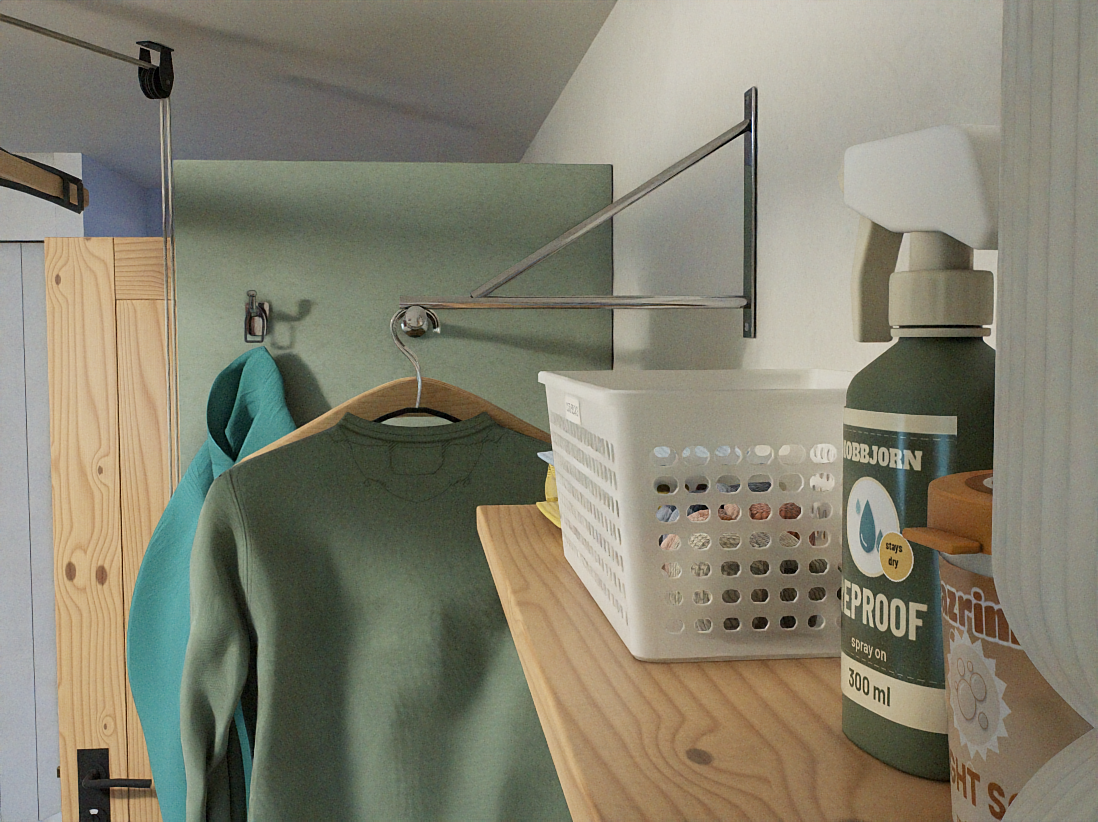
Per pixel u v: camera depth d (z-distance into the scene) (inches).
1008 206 5.96
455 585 51.91
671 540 27.12
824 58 36.17
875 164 17.21
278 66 89.05
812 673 20.83
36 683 134.59
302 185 72.34
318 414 73.24
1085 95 5.29
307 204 72.43
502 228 73.75
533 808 52.60
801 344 38.62
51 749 135.19
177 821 70.81
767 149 42.06
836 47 35.14
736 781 15.82
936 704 15.64
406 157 134.83
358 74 91.90
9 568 133.55
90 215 133.73
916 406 15.65
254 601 50.74
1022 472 5.83
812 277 37.48
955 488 12.00
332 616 52.35
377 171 72.76
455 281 73.64
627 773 16.13
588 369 74.82
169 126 83.51
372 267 73.06
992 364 15.74
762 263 42.82
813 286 37.40
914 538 11.68
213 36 80.05
